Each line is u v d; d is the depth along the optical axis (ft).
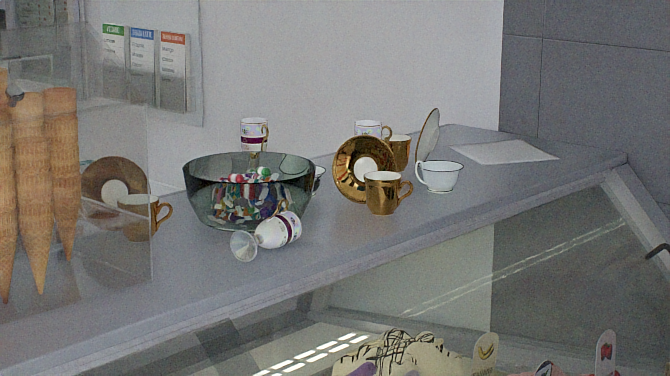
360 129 6.500
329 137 9.344
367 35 8.869
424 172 6.494
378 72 8.866
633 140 7.525
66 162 5.107
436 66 8.483
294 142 9.624
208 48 10.115
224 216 5.875
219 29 9.974
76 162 5.146
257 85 9.790
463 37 8.272
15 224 4.638
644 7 7.296
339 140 9.276
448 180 6.466
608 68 7.547
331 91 9.233
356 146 6.304
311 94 9.387
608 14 7.472
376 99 8.932
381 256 5.775
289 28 9.411
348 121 9.172
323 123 9.359
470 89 8.318
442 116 8.534
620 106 7.541
